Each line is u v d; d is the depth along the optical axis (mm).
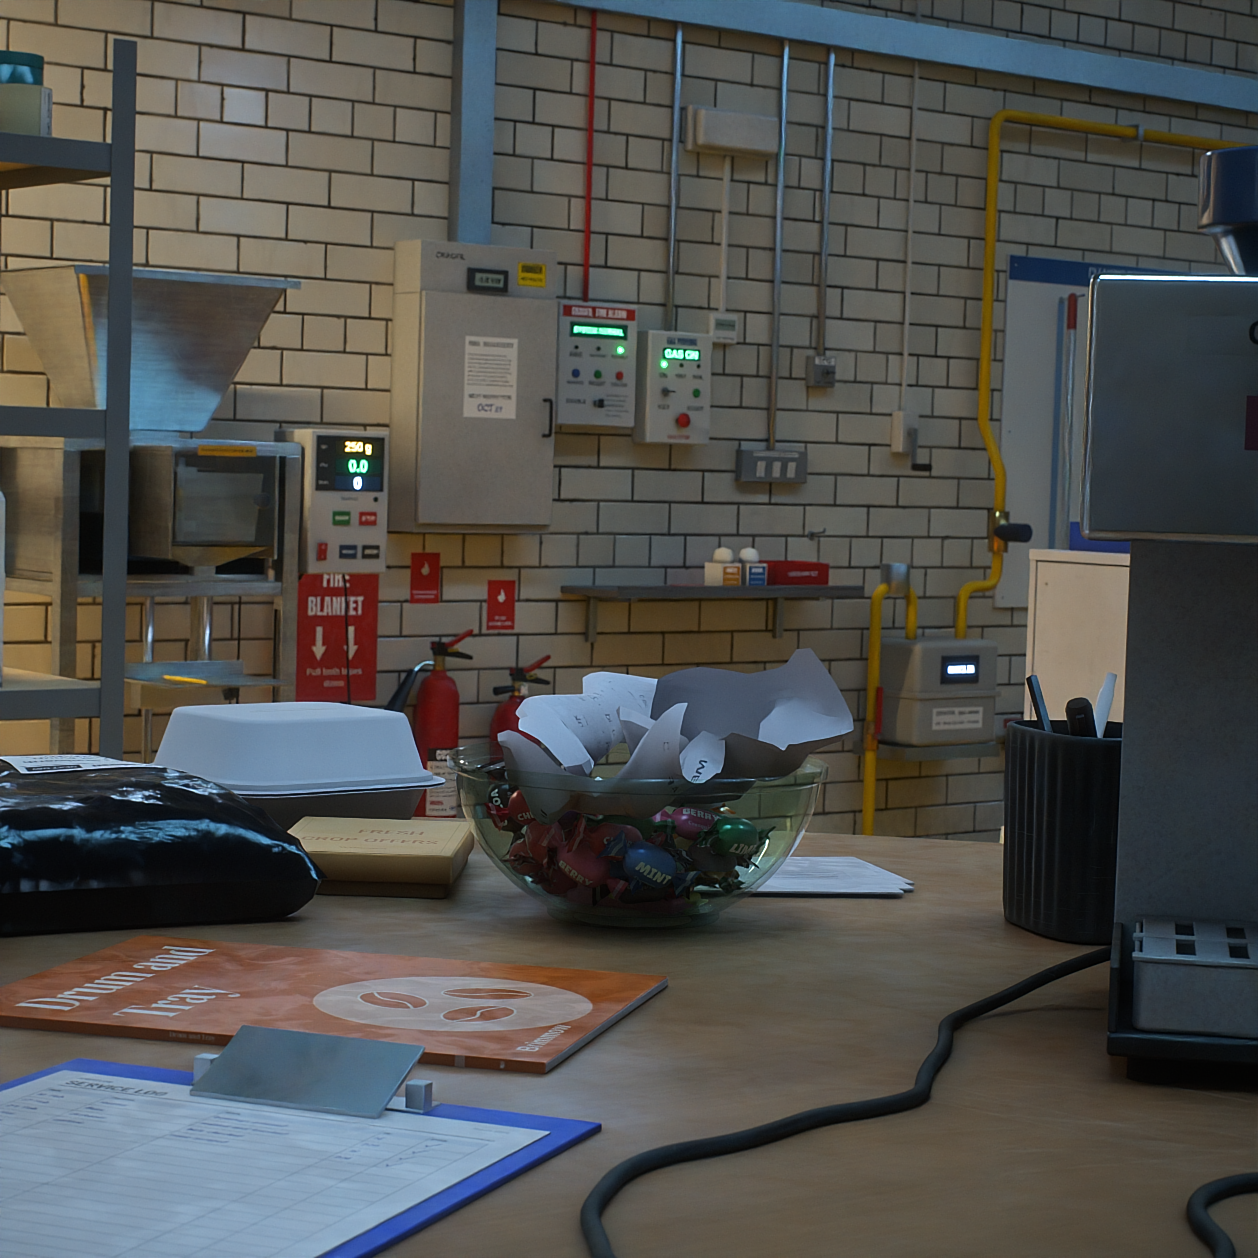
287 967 1346
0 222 4149
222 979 1310
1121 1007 1220
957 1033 1263
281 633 6230
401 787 1802
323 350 6900
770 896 1648
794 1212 951
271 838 1503
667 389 7482
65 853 1444
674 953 1446
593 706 1598
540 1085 1132
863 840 1909
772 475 7786
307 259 6855
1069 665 5967
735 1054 1203
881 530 8107
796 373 7864
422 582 7128
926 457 8199
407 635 7111
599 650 7497
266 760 1756
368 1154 996
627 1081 1144
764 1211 951
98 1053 1166
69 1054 1162
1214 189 1249
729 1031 1252
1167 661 1267
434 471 6964
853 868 1746
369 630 6953
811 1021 1280
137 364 6057
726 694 1561
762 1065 1183
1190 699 1266
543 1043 1189
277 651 6244
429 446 6950
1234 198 1238
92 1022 1204
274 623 6237
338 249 6907
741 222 7702
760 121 7635
